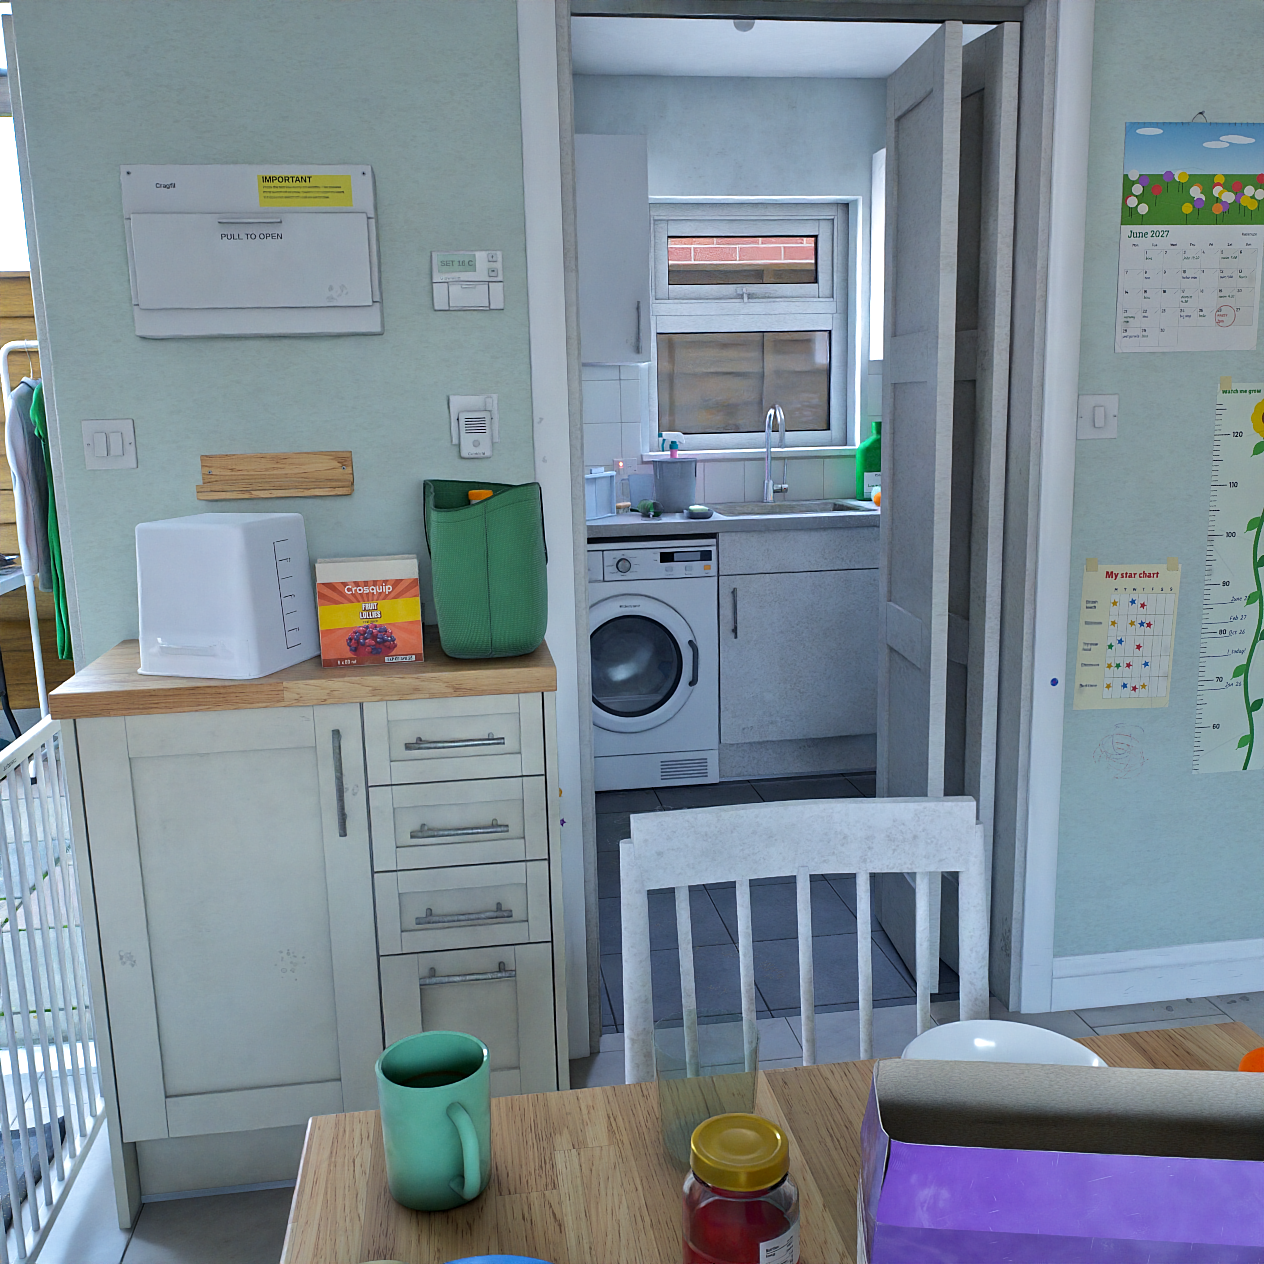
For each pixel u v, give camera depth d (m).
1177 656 2.490
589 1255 0.794
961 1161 0.419
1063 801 2.513
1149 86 2.266
